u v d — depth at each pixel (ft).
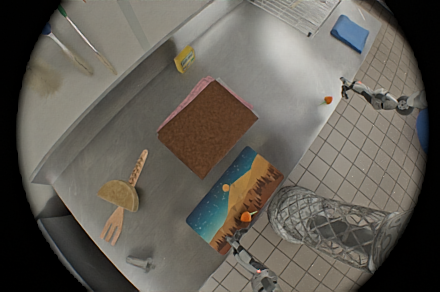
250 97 2.063
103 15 1.231
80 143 1.797
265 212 4.390
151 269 1.568
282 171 1.837
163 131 1.857
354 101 5.254
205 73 2.144
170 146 1.820
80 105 1.588
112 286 1.766
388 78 5.532
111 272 1.961
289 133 1.949
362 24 2.440
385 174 4.640
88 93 1.584
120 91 1.830
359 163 4.730
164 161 1.855
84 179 1.789
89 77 1.348
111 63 1.590
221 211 1.717
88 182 1.781
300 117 2.001
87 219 1.678
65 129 1.597
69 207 1.703
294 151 1.895
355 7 2.548
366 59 5.717
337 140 4.909
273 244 4.185
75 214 1.686
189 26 2.020
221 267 4.032
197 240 1.652
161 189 1.778
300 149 1.901
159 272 1.563
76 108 1.569
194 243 1.644
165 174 1.819
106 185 1.683
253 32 2.326
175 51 2.126
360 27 2.383
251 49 2.247
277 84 2.112
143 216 1.704
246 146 1.893
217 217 1.701
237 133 1.839
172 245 1.636
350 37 2.300
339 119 5.084
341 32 2.313
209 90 1.990
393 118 5.120
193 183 1.798
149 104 2.029
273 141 1.923
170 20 1.817
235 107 1.937
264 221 4.332
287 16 2.422
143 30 1.635
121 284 1.907
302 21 2.403
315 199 3.861
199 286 1.535
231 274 3.987
